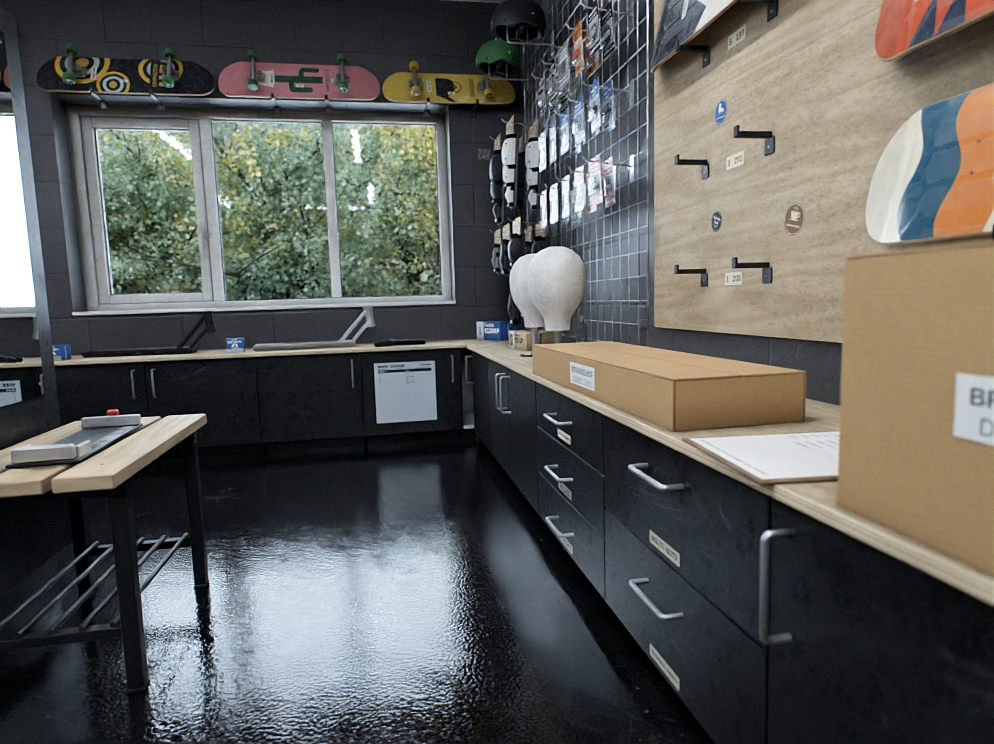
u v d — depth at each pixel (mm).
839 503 626
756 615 787
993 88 808
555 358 1581
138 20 3067
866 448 586
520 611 1432
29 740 1053
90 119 3226
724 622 864
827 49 1133
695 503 927
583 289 2027
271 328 3330
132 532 1160
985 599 462
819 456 799
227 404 2951
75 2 3011
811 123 1182
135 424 1464
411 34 3306
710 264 1560
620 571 1242
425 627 1375
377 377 3066
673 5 1582
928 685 540
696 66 1580
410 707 1106
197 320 3258
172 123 3298
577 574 1614
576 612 1420
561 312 2015
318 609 1471
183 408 2917
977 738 497
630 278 2098
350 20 3244
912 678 556
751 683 806
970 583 473
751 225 1384
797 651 711
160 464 2895
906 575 557
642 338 2027
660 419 1026
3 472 1100
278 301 3474
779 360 1341
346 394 3048
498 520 2025
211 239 3378
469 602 1482
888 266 549
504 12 2590
